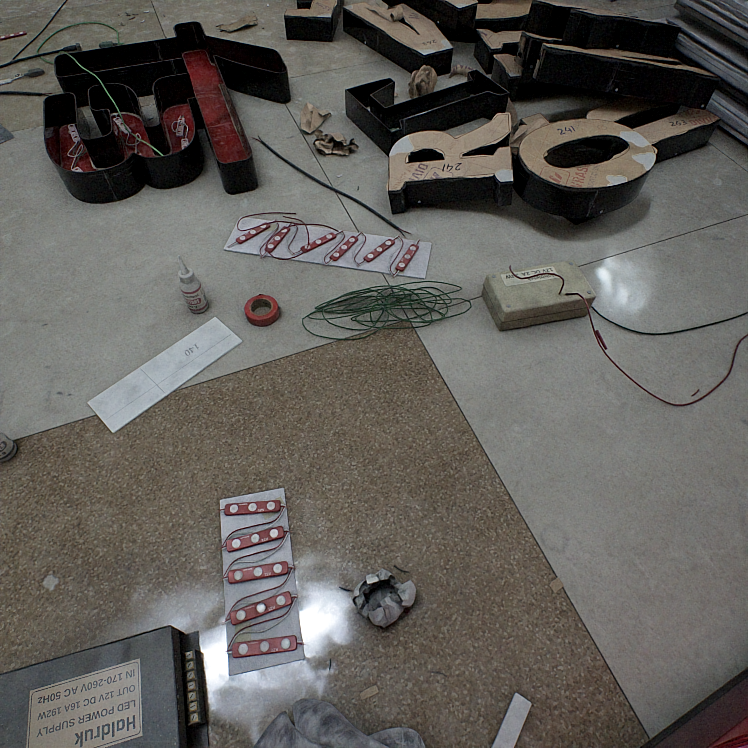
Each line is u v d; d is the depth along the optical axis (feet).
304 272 2.968
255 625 1.935
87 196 3.255
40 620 1.951
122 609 1.973
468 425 2.419
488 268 2.990
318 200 3.325
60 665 1.710
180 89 3.842
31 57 4.311
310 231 3.147
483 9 4.456
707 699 1.791
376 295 2.795
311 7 4.467
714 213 3.267
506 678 1.850
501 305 2.631
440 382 2.552
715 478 2.276
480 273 2.968
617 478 2.275
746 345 2.685
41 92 4.045
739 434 2.397
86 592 2.006
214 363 2.611
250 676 1.851
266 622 1.940
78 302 2.836
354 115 3.755
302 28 4.456
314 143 3.576
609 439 2.381
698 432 2.402
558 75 3.355
